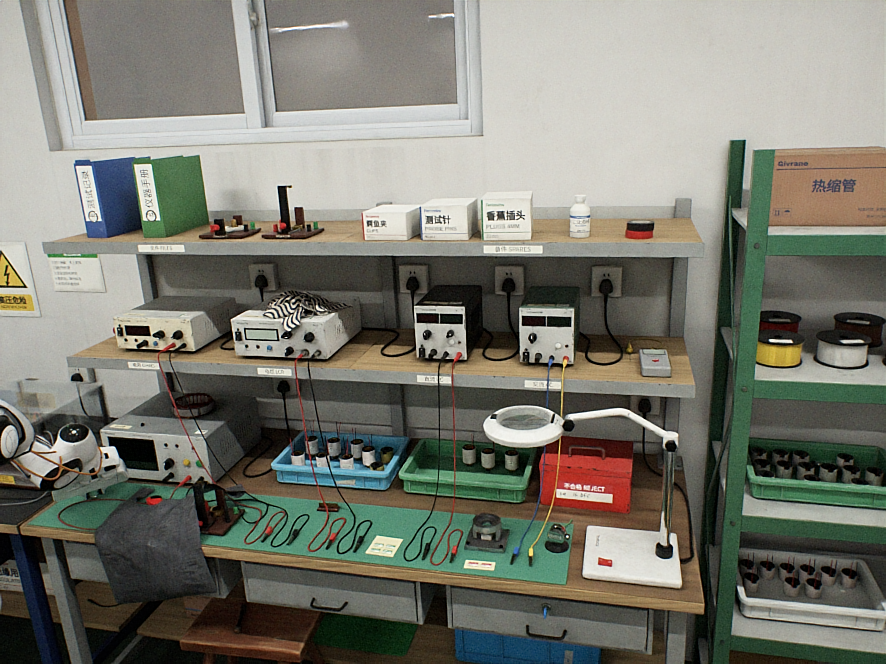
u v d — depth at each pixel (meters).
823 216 1.623
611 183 2.035
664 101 1.939
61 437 1.859
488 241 1.739
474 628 1.757
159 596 1.901
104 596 2.624
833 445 1.968
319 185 2.243
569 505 1.948
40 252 2.568
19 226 2.555
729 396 2.138
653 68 1.921
